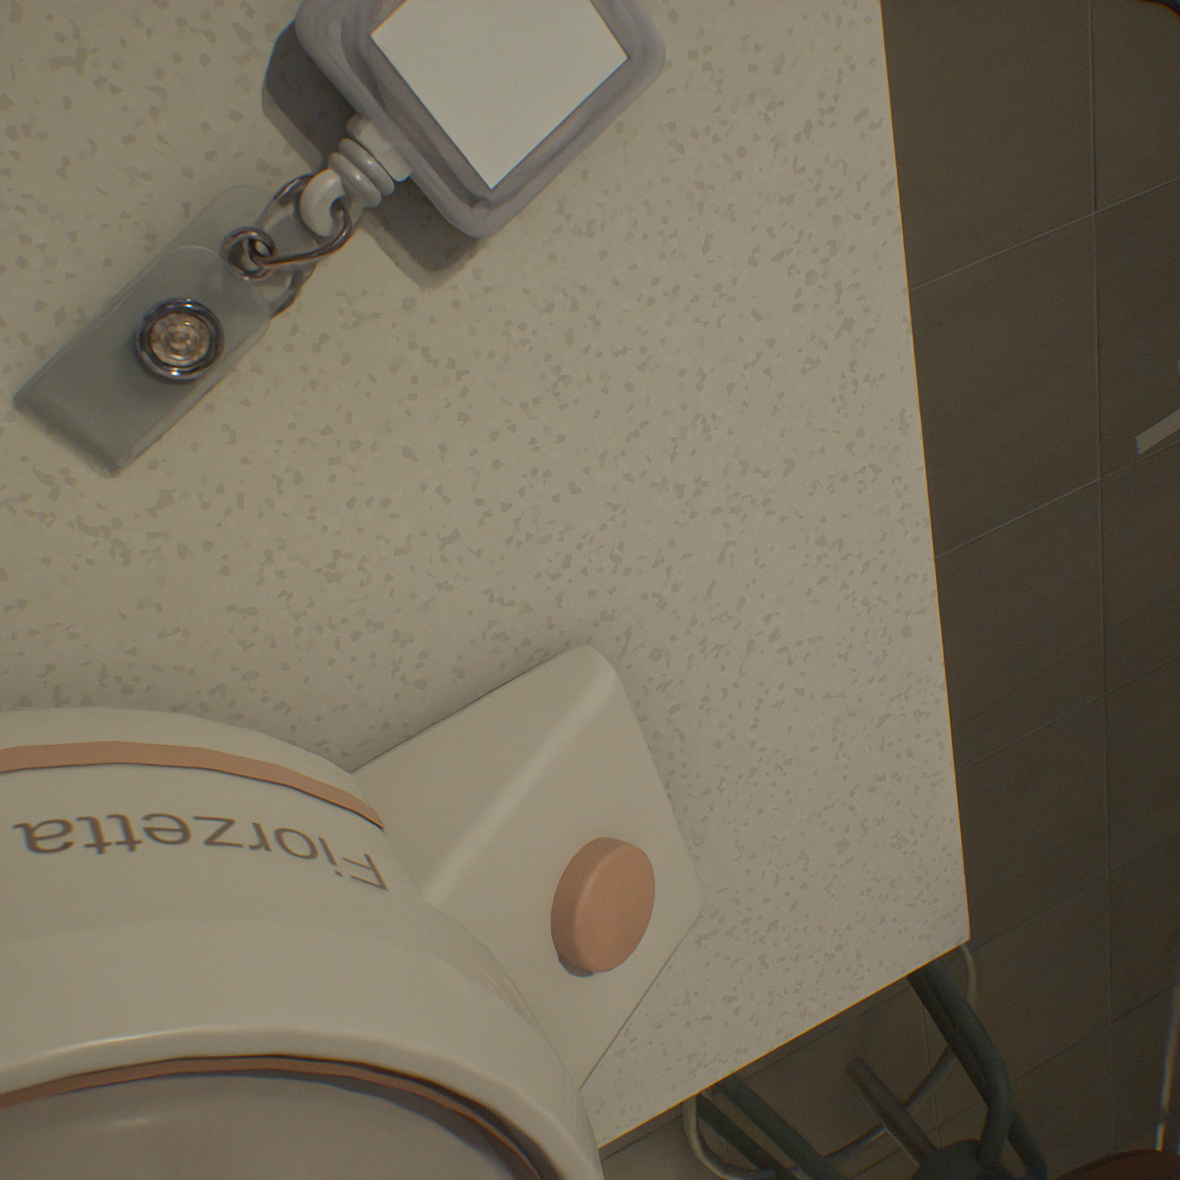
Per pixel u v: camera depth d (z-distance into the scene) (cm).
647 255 20.2
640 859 21.4
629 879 21.3
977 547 154.5
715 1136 179.7
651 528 22.3
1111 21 132.4
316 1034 15.2
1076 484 156.9
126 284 17.4
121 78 16.4
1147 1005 210.2
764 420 22.3
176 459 18.6
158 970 14.8
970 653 161.2
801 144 20.5
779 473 22.9
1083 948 196.5
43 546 18.4
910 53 124.9
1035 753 173.8
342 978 15.9
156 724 19.0
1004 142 133.2
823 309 21.9
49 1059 13.8
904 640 25.7
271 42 16.9
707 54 19.3
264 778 18.8
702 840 25.8
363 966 16.2
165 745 18.5
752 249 20.9
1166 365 154.7
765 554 23.5
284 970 15.5
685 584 23.1
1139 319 150.1
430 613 21.3
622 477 21.7
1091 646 169.7
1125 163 140.3
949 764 27.7
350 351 19.0
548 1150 17.5
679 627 23.4
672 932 23.3
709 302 21.0
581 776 20.8
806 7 19.6
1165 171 142.9
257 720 20.8
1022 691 167.9
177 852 16.5
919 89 126.8
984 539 154.4
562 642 22.5
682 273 20.6
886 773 27.1
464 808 19.8
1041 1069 205.4
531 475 21.0
